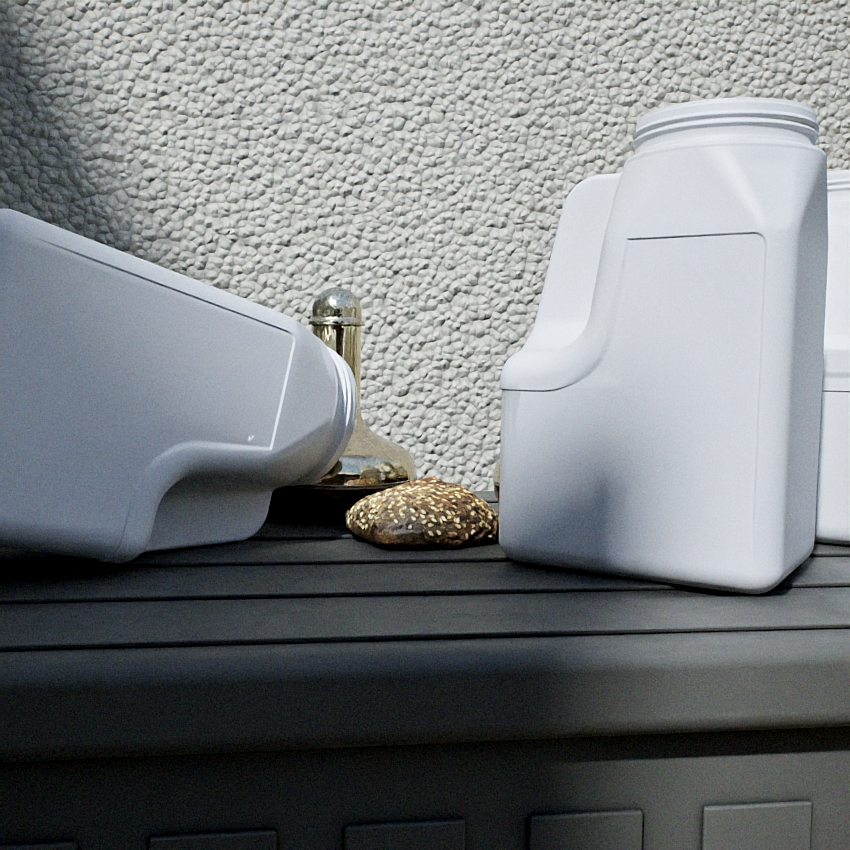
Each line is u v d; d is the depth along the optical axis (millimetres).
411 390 1017
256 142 974
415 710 453
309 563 640
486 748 483
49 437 538
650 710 470
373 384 1011
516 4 1000
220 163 971
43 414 534
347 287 999
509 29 1002
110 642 452
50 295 532
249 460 633
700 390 559
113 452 565
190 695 437
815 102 1056
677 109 570
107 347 558
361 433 808
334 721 448
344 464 767
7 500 523
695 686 473
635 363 578
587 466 598
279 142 977
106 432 561
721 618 511
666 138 576
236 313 619
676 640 481
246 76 968
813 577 612
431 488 702
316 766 471
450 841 480
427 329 1014
